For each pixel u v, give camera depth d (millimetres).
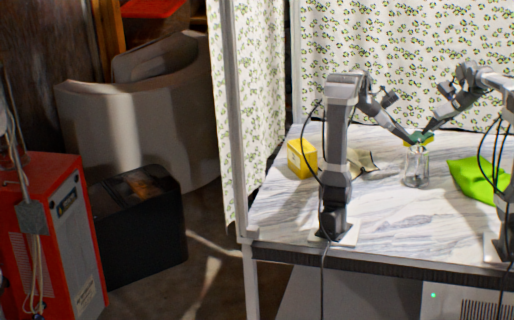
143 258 3037
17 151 2217
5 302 2625
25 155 2495
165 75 3499
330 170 1826
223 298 2951
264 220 2004
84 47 4201
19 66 3556
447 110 1996
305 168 2175
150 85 3401
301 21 2419
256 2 2015
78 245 2605
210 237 3349
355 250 1857
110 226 2881
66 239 2507
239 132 1775
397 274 1821
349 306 2531
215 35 1716
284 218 2008
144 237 2995
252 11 1930
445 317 2260
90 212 2656
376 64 2405
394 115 2488
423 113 2443
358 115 2522
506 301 2166
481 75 1843
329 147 1804
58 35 3900
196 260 3194
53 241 2407
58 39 3904
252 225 1937
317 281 2665
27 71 3627
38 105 3760
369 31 2346
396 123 2193
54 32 3858
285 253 1885
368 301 2550
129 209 2897
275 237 1928
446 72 2362
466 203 2029
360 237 1908
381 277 2666
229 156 1907
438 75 2373
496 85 1752
